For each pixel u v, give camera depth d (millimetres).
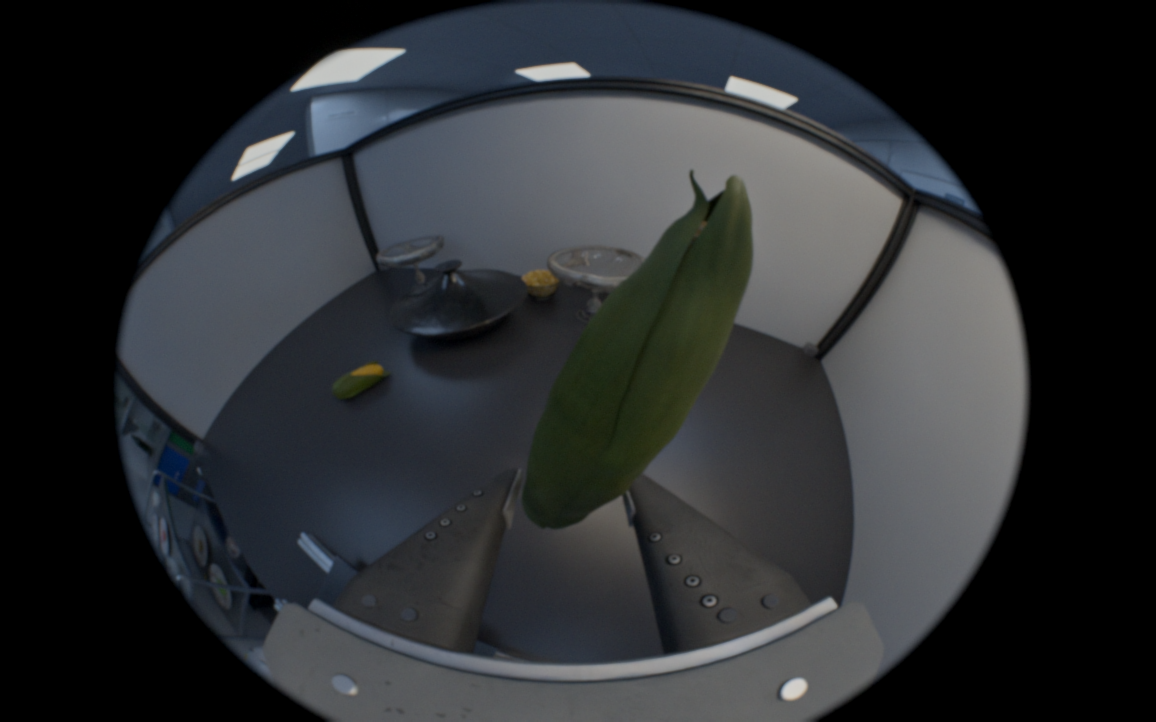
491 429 464
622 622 250
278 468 347
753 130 242
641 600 275
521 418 482
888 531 197
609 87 239
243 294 407
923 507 138
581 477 62
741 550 51
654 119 311
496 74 745
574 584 295
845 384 507
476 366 565
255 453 352
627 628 242
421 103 880
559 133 402
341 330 664
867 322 428
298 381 516
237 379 478
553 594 283
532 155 475
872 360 405
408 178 576
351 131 662
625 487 71
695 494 390
